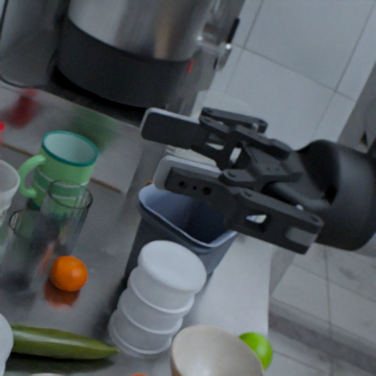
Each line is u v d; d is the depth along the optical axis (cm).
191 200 102.9
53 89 109.5
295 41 170.7
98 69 106.3
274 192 40.8
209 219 102.7
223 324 94.5
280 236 38.7
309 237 38.4
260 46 175.1
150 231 89.2
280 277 216.2
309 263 272.1
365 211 41.2
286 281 256.5
